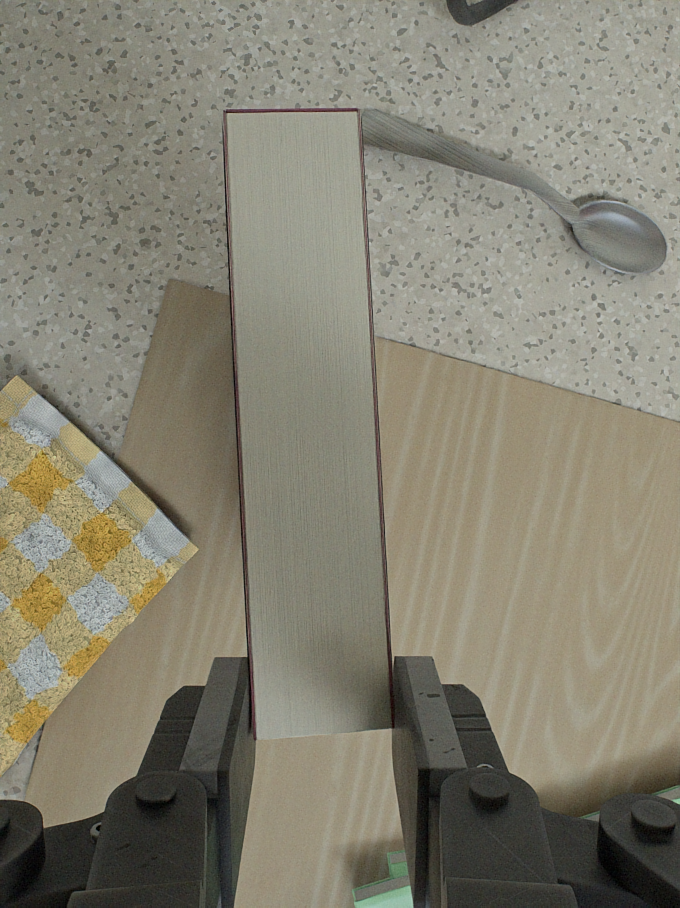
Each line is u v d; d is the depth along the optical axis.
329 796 0.301
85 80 0.305
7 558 0.286
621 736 0.313
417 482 0.309
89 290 0.302
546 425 0.315
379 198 0.314
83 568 0.286
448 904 0.070
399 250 0.314
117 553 0.286
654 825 0.086
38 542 0.288
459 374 0.313
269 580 0.129
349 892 0.300
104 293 0.302
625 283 0.322
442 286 0.315
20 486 0.287
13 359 0.298
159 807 0.090
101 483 0.290
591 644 0.313
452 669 0.307
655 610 0.316
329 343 0.131
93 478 0.290
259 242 0.131
